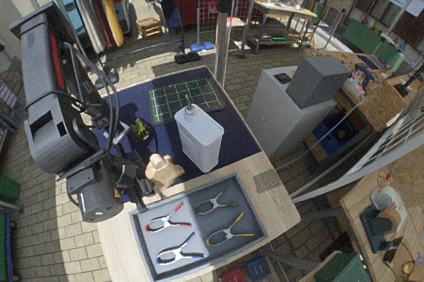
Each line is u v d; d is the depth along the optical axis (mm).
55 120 122
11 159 1076
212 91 646
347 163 1304
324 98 725
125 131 515
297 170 1249
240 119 584
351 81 671
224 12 554
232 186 446
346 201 394
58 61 152
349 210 379
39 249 731
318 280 273
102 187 171
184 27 2535
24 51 106
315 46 2630
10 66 1400
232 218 403
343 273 228
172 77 688
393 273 248
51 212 915
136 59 1940
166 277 297
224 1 508
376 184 422
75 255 794
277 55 2169
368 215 349
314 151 1164
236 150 520
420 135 143
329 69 558
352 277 218
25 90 110
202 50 2059
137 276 320
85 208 148
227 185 424
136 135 455
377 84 818
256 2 1534
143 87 650
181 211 405
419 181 313
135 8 3517
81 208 151
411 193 350
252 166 497
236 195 434
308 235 988
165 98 616
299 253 923
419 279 204
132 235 374
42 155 116
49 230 841
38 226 826
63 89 151
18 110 1465
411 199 349
